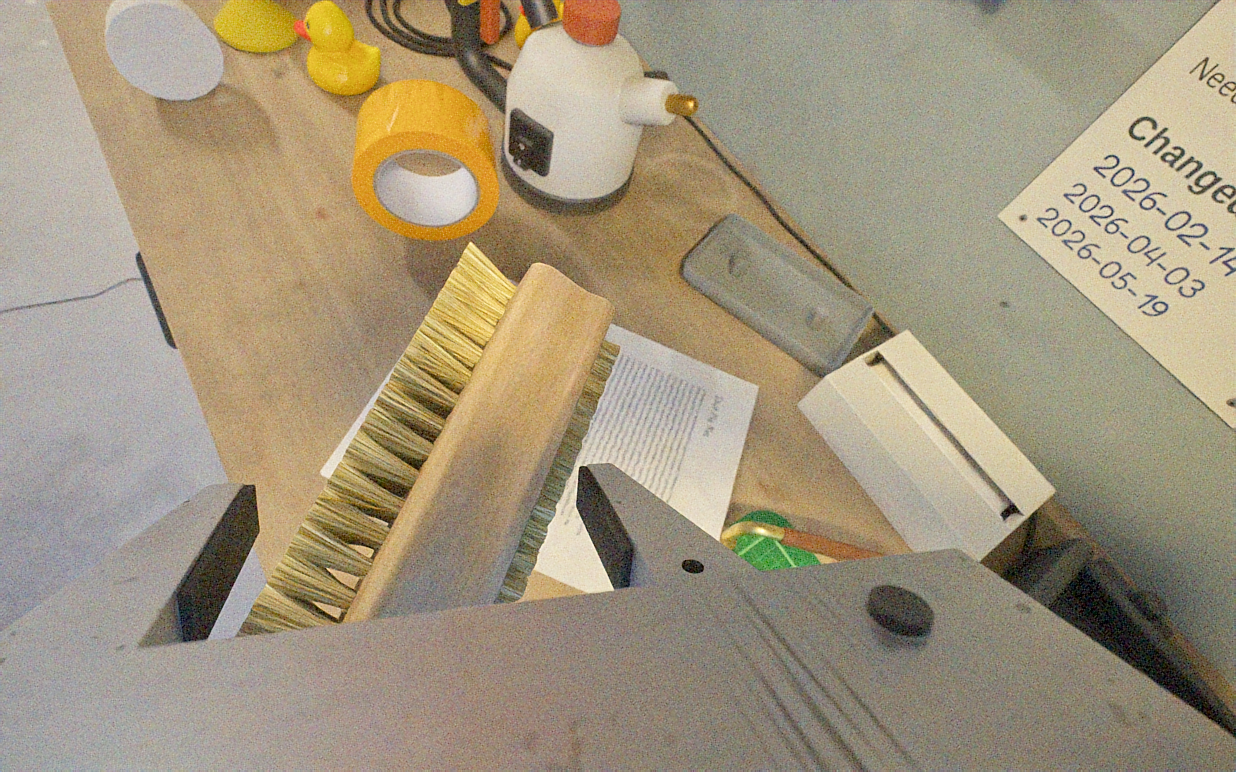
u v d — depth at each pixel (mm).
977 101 442
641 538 100
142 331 1313
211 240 471
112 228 1429
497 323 122
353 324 458
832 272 593
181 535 90
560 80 463
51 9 565
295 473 393
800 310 556
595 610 55
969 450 452
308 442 405
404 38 647
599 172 523
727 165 645
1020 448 523
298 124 553
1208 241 365
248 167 515
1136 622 415
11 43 1663
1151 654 414
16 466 1128
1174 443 424
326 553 95
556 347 118
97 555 1081
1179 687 407
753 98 615
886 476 448
